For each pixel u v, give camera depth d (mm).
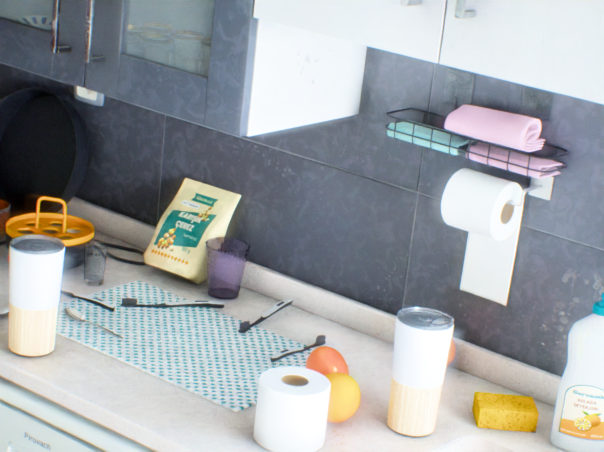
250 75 2470
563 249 2526
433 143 2547
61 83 3205
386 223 2742
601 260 2486
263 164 2898
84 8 2662
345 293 2830
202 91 2525
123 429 2358
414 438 2394
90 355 2570
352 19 2309
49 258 2484
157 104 2594
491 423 2454
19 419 2530
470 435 2426
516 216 2539
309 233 2858
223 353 2627
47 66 2747
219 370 2556
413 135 2562
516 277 2592
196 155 3002
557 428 2408
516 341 2615
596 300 2505
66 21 2695
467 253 2635
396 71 2670
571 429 2392
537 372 2578
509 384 2616
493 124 2481
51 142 3217
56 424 2475
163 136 3051
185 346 2639
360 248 2789
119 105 3110
